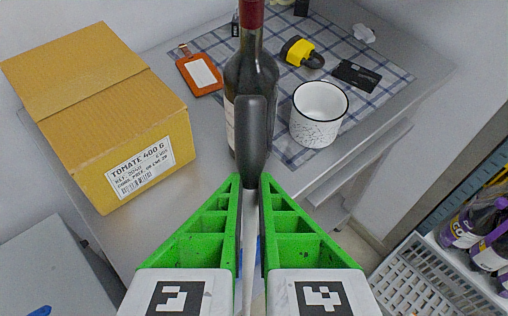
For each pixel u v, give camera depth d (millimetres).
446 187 981
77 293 746
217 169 579
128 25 689
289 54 699
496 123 773
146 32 726
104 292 750
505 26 661
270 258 95
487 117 783
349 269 91
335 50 757
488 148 820
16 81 506
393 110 665
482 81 750
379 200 1254
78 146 444
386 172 1145
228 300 82
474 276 1246
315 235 108
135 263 487
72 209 931
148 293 82
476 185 1001
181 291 82
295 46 701
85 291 749
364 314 77
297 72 714
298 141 603
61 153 437
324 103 621
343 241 1463
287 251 107
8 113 642
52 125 463
